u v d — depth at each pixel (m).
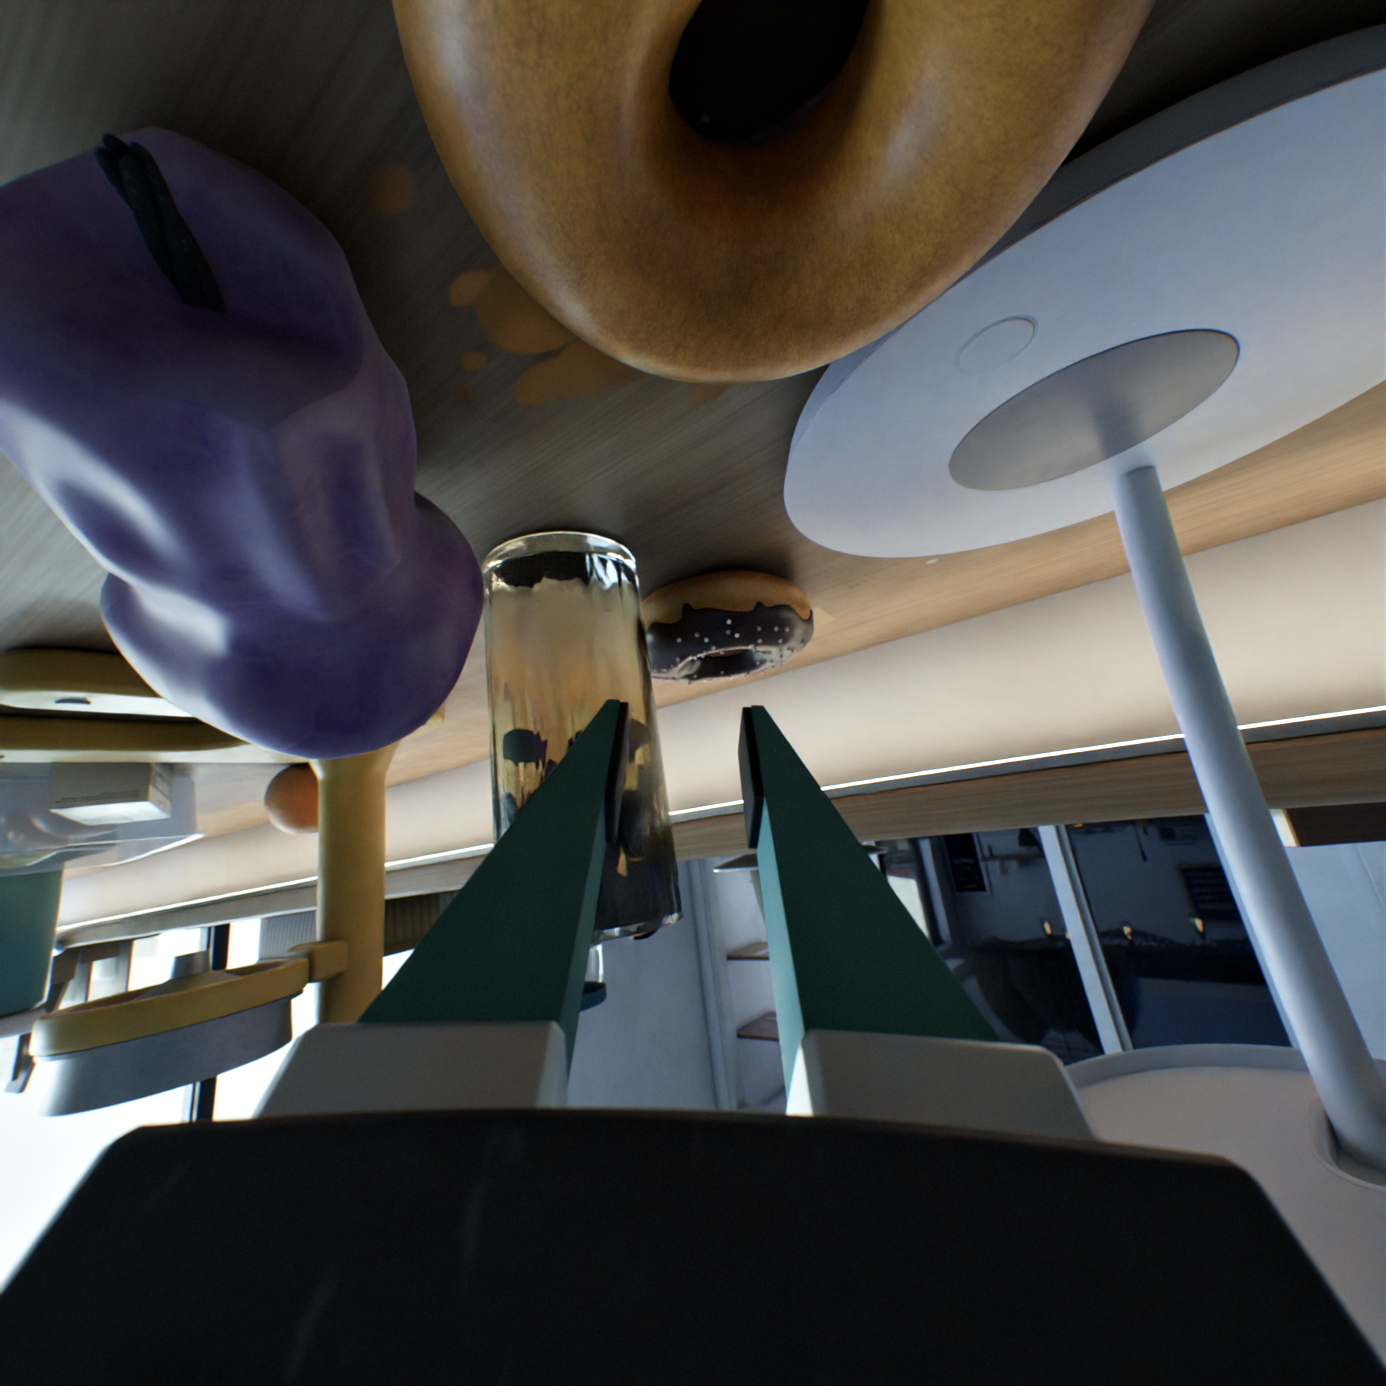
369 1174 0.054
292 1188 0.053
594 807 0.116
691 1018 3.828
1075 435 0.232
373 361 0.136
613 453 0.231
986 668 0.483
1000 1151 0.057
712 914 3.992
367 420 0.133
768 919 0.113
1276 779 0.339
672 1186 0.053
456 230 0.150
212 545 0.132
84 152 0.122
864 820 0.454
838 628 0.470
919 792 0.434
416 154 0.136
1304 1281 0.053
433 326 0.173
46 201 0.119
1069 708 0.451
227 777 0.722
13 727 0.433
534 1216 0.052
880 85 0.106
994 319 0.172
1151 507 0.260
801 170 0.120
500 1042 0.078
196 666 0.172
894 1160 0.056
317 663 0.176
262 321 0.128
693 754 0.635
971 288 0.160
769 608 0.327
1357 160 0.151
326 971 0.464
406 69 0.124
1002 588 0.433
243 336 0.121
